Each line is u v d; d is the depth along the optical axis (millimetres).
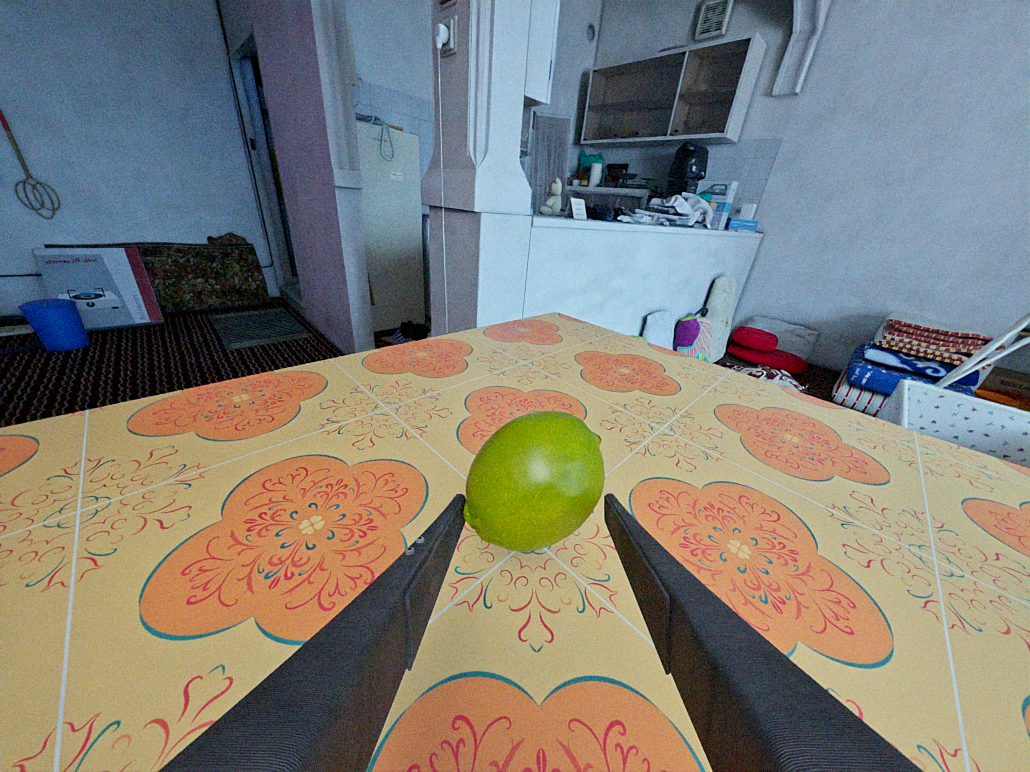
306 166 2117
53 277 2318
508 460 143
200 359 2225
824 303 3049
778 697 60
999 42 2161
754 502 323
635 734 171
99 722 158
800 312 3183
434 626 205
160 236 2857
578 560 253
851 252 2852
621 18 3652
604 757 162
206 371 2097
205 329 2658
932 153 2444
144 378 1965
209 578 218
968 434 1214
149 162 2674
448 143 1129
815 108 2799
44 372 1927
